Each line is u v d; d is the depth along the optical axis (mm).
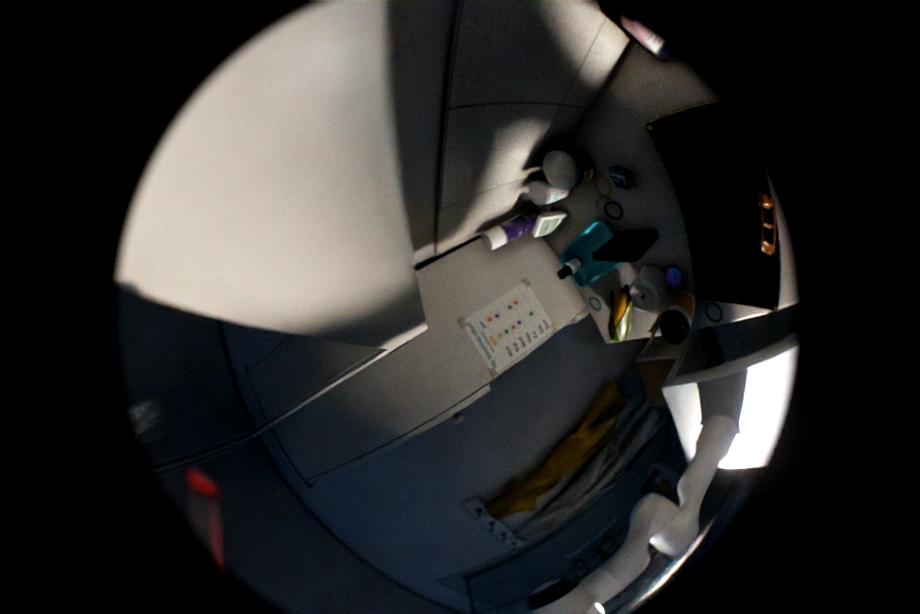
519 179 394
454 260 561
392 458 855
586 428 882
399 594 540
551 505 783
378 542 732
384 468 840
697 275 198
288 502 631
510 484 860
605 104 183
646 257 316
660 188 208
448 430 906
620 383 1026
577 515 836
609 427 834
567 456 786
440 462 874
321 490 766
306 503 727
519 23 55
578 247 486
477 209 438
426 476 854
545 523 722
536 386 977
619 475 804
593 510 859
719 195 94
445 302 540
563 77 139
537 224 472
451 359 519
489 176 337
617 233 357
